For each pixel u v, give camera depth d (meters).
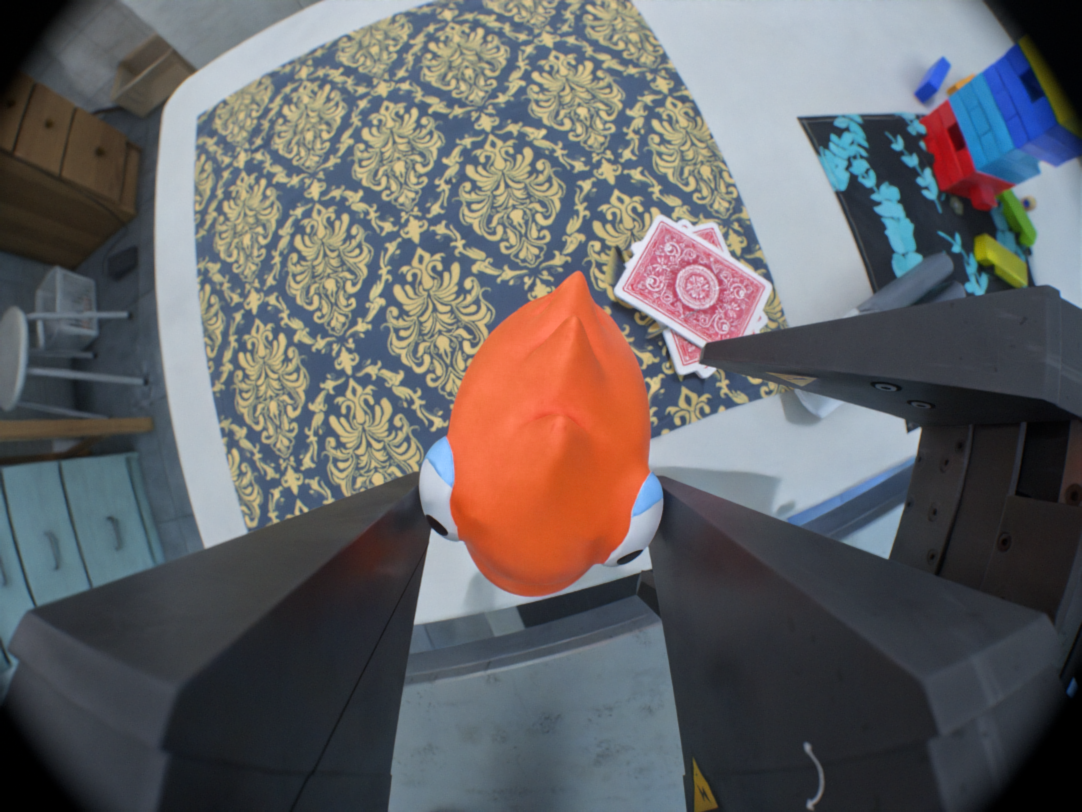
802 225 0.246
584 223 0.254
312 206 0.264
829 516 0.276
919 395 0.075
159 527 1.060
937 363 0.063
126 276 1.083
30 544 0.576
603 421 0.082
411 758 0.247
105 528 0.841
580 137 0.254
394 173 0.261
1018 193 0.230
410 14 0.264
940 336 0.063
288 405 0.263
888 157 0.240
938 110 0.207
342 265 0.262
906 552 0.097
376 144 0.262
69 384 1.076
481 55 0.259
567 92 0.255
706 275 0.233
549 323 0.091
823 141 0.244
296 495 0.262
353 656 0.051
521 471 0.076
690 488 0.093
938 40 0.235
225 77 0.275
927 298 0.220
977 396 0.058
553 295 0.107
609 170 0.253
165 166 0.277
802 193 0.246
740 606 0.053
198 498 0.268
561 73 0.256
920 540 0.092
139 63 1.005
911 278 0.213
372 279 0.261
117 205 0.981
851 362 0.080
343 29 0.268
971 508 0.074
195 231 0.271
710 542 0.066
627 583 0.730
